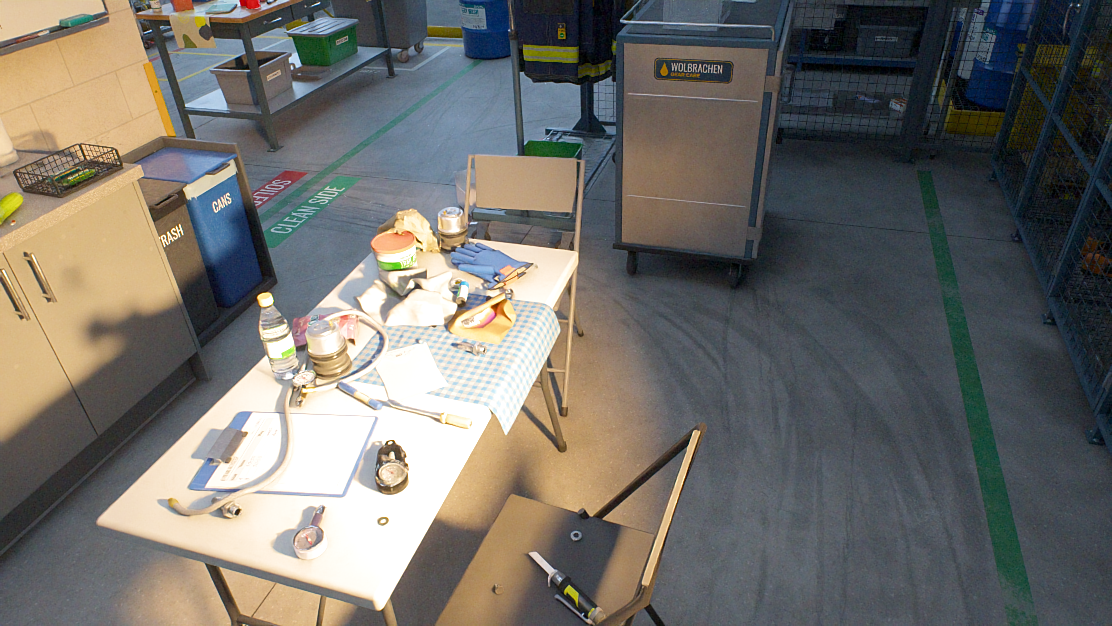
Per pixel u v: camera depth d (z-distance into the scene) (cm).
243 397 169.4
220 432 159.9
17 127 266.1
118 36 300.0
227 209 318.3
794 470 243.6
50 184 231.5
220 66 503.8
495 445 258.5
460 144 495.3
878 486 236.6
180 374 287.8
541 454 254.0
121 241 245.6
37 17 266.2
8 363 214.5
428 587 211.9
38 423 226.1
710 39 274.5
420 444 154.5
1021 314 310.9
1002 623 196.1
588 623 150.7
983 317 310.2
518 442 259.3
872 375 281.9
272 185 450.9
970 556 213.6
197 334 313.1
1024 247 356.2
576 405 274.2
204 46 462.7
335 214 414.6
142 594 213.7
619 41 284.9
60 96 279.9
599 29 371.0
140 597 212.8
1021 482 235.7
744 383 280.9
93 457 254.7
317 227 402.2
